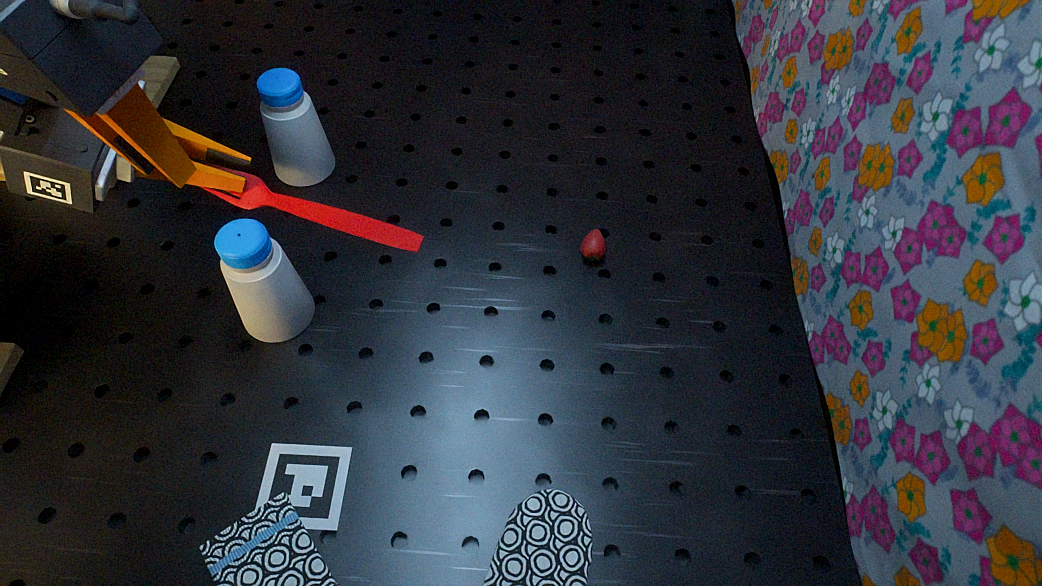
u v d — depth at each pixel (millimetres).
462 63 758
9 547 438
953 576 364
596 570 449
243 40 765
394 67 749
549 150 683
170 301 556
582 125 707
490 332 554
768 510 479
